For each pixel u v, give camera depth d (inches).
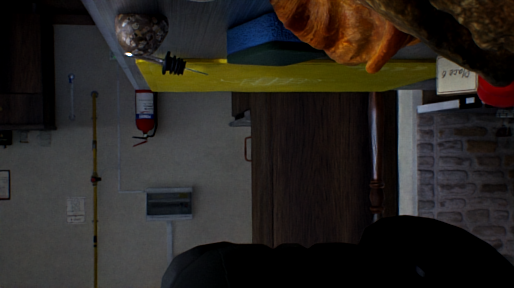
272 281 1.97
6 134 189.81
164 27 21.23
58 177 197.20
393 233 2.28
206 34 24.98
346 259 2.15
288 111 111.68
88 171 198.35
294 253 2.14
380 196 98.39
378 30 16.34
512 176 109.91
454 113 108.77
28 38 176.88
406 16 7.95
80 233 198.06
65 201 197.47
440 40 8.34
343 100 112.96
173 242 201.73
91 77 198.45
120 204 199.60
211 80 40.50
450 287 2.07
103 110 198.92
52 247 197.00
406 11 7.92
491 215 109.65
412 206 108.21
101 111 198.84
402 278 2.08
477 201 109.14
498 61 8.62
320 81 41.86
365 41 16.61
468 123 109.12
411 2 7.87
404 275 2.09
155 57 29.17
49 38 189.21
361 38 16.51
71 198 197.56
